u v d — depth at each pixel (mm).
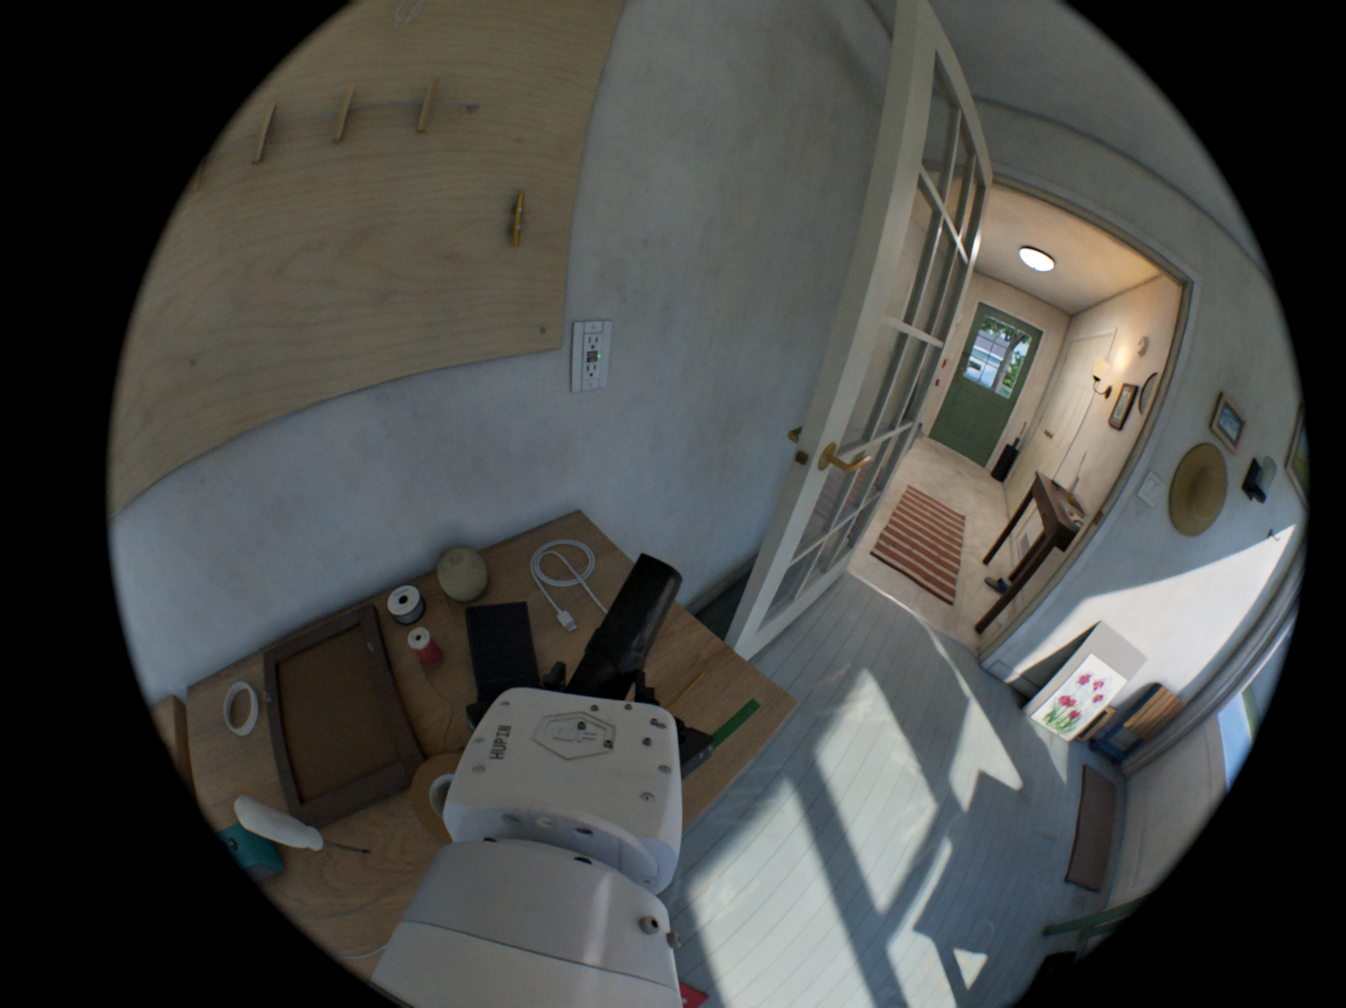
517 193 287
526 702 147
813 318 987
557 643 424
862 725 1084
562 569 534
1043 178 558
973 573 1978
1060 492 1480
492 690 333
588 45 189
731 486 1119
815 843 702
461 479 444
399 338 279
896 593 1733
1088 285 1497
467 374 382
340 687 241
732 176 500
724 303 679
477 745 103
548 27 140
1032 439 3021
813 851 679
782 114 466
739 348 796
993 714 1090
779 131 493
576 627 452
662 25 215
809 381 1182
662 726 156
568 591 501
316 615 294
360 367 255
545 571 522
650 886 72
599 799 92
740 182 521
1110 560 809
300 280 149
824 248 837
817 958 339
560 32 154
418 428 359
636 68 260
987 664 1302
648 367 623
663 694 397
